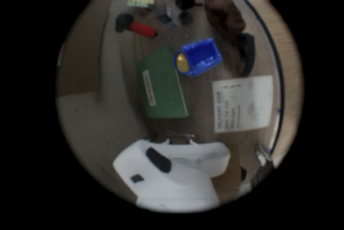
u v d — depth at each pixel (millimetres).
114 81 249
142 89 288
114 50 251
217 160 97
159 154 71
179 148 153
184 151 141
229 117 200
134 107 312
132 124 284
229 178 91
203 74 221
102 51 203
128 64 313
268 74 143
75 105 109
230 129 200
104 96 207
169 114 251
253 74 165
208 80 217
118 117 239
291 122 123
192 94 239
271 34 152
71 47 82
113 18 221
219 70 202
